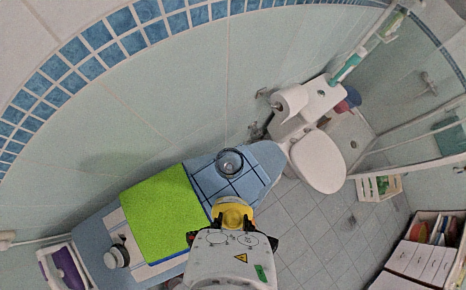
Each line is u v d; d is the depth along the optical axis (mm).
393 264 809
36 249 240
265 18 197
